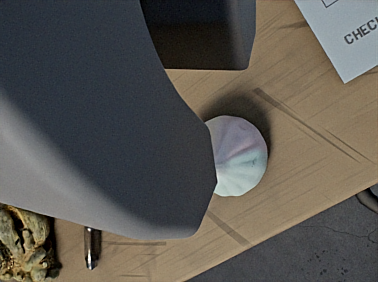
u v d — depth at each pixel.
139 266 0.229
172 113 0.067
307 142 0.183
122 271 0.234
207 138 0.089
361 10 0.161
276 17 0.180
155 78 0.060
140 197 0.063
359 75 0.171
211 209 0.207
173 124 0.069
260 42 0.185
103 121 0.051
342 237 1.028
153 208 0.068
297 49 0.179
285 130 0.186
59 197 0.051
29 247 0.235
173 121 0.068
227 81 0.193
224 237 0.206
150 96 0.060
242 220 0.201
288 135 0.186
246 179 0.178
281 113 0.186
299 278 1.088
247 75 0.189
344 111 0.175
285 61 0.182
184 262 0.217
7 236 0.230
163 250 0.221
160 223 0.073
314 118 0.180
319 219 1.044
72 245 0.246
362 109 0.172
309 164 0.184
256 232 0.199
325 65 0.175
